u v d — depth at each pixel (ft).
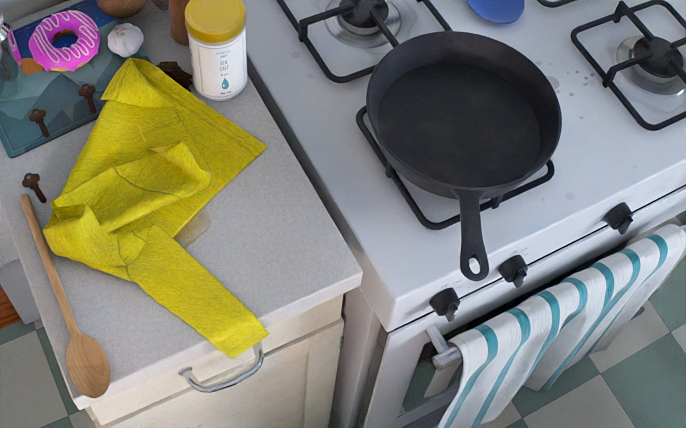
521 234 3.722
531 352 4.295
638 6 4.442
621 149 4.001
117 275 3.384
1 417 6.028
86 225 3.397
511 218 3.760
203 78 3.781
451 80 3.935
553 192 3.846
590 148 3.990
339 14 4.170
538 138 3.798
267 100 4.131
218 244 3.517
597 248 4.335
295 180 3.700
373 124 3.590
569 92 4.158
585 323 4.310
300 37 4.169
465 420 4.937
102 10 4.003
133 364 3.225
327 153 3.871
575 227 3.938
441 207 3.765
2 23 3.514
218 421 4.409
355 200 3.754
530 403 6.380
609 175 3.917
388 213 3.731
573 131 4.034
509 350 4.035
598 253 4.420
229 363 3.774
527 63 3.847
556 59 4.264
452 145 3.745
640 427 6.322
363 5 4.241
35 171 3.637
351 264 3.511
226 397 4.179
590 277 4.108
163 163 3.673
